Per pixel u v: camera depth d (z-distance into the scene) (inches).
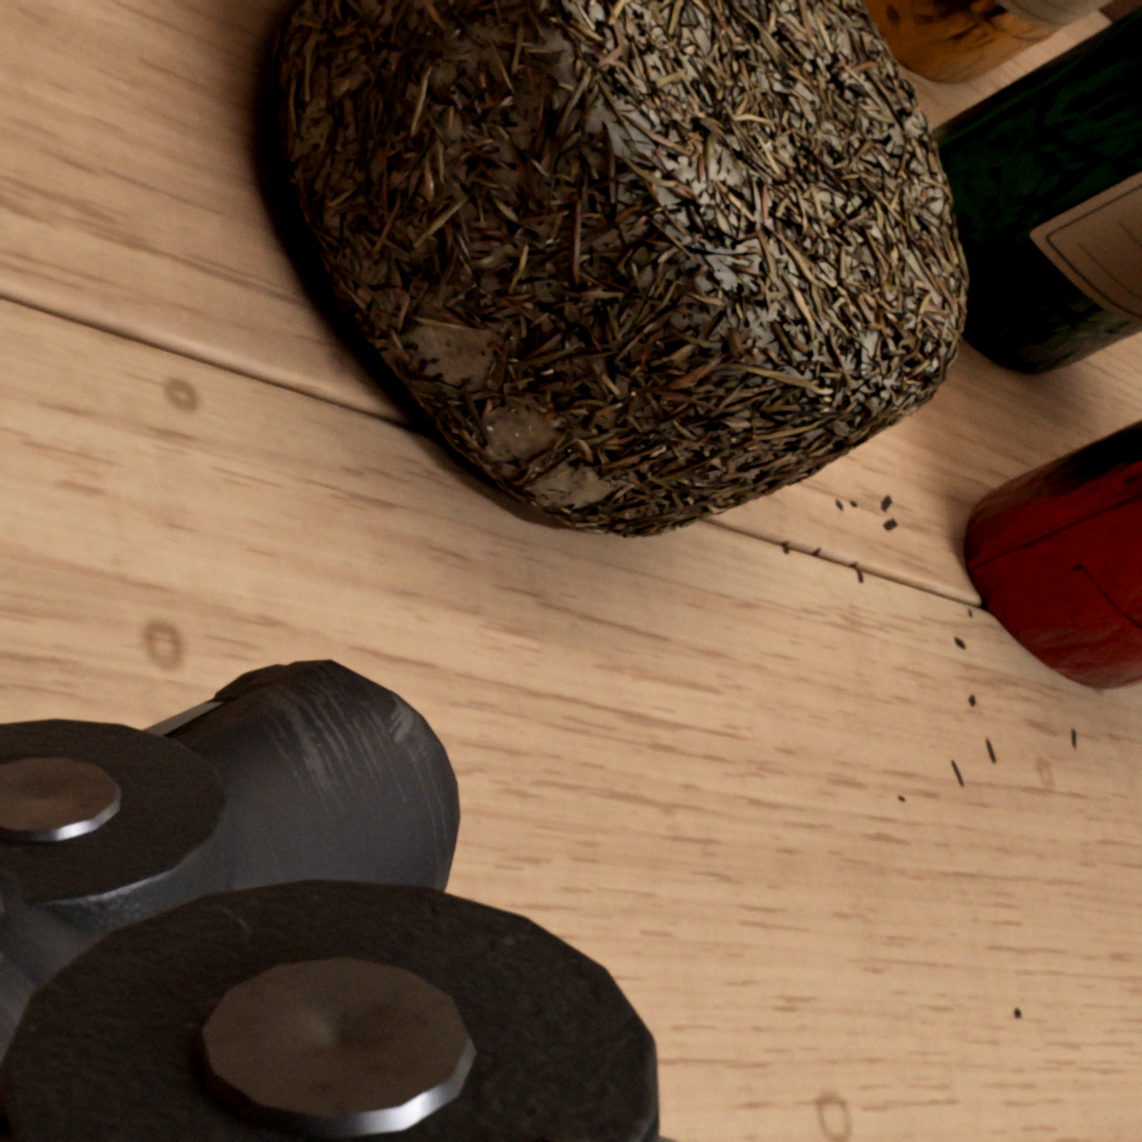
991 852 14.83
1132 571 15.63
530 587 11.95
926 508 16.15
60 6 10.84
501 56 10.41
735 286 10.51
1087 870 15.84
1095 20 24.39
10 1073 2.10
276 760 4.61
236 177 11.38
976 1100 13.42
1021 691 16.17
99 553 9.59
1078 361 19.78
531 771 11.32
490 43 10.42
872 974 13.07
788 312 10.74
